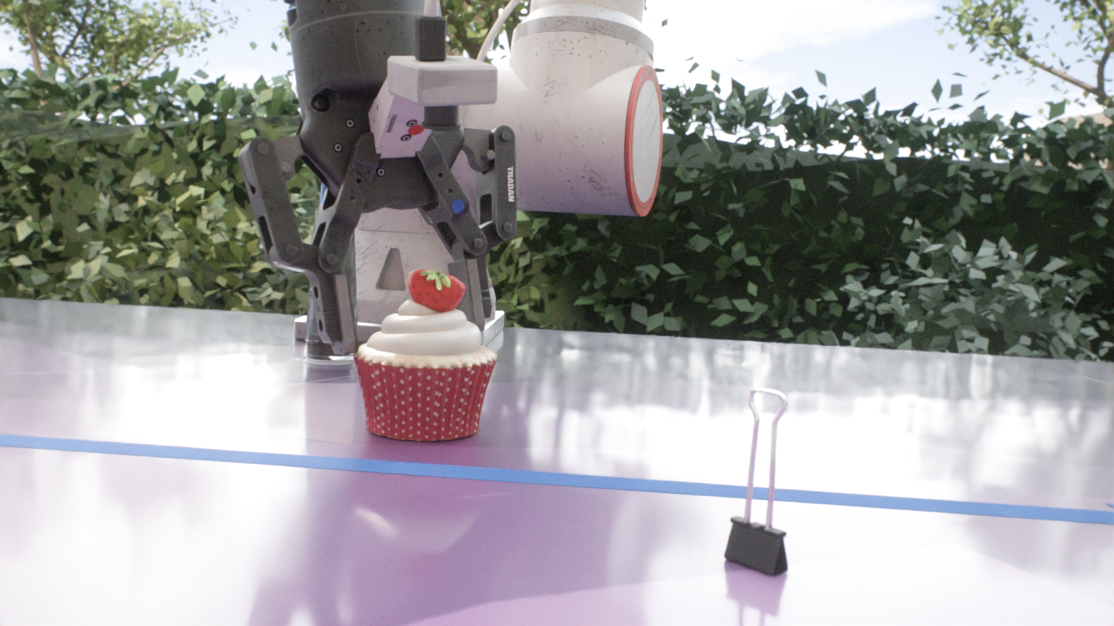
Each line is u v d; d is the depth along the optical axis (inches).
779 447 18.60
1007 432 21.14
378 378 17.51
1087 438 20.94
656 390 24.06
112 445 16.20
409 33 17.54
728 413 21.64
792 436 19.62
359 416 19.40
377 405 17.81
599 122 27.41
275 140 17.51
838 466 17.36
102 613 9.78
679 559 12.19
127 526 12.35
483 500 14.23
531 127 28.02
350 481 14.85
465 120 28.66
